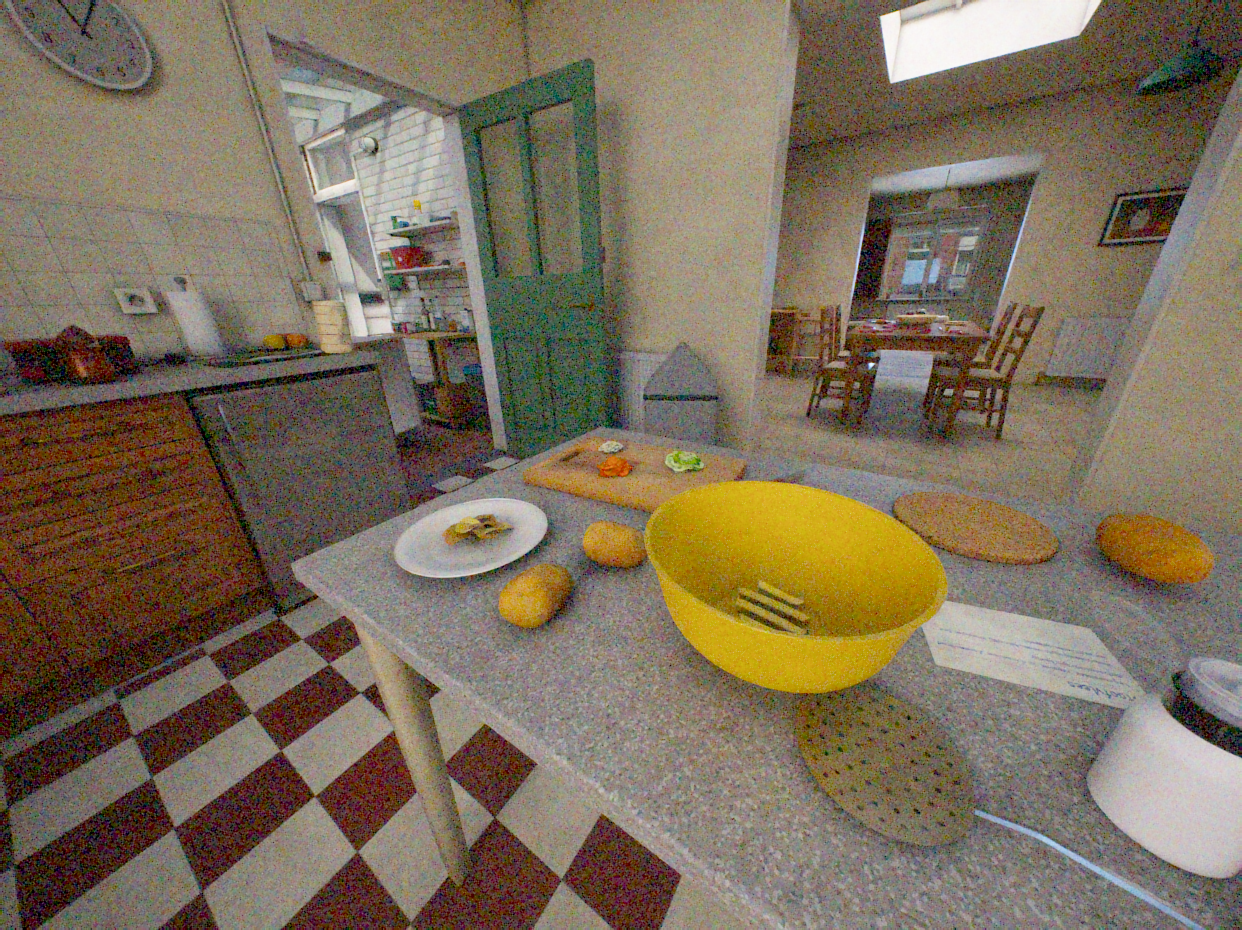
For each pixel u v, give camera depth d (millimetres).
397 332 3765
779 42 1961
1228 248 1487
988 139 4345
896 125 4650
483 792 998
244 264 1733
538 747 319
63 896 851
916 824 260
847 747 308
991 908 229
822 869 246
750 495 475
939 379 3295
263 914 814
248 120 1672
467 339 3821
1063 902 231
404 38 2072
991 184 7591
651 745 315
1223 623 412
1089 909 228
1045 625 413
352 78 2028
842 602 415
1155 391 1687
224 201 1657
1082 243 4233
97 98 1377
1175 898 232
